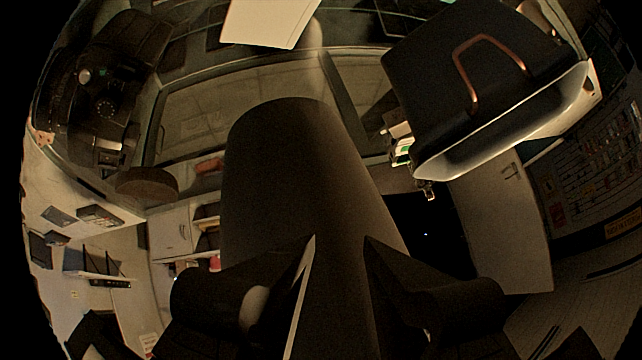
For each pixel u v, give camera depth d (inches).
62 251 12.17
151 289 51.23
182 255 49.12
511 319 65.81
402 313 2.11
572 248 71.54
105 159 3.43
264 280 2.19
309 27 21.00
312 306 5.99
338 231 7.29
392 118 12.73
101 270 27.36
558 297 51.09
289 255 3.01
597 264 40.10
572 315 32.15
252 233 6.93
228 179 8.35
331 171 8.33
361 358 5.44
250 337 2.41
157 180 9.60
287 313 2.83
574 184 69.81
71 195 5.90
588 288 34.88
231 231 7.33
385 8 18.06
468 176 75.65
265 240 6.78
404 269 2.65
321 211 7.41
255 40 3.82
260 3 2.93
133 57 2.49
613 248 33.09
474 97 4.39
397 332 2.62
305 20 3.74
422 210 226.61
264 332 2.52
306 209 7.30
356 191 8.53
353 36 24.01
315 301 6.08
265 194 7.40
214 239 65.16
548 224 93.84
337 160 8.77
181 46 13.59
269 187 7.49
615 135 31.29
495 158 60.10
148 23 2.75
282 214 7.11
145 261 53.86
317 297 6.14
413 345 2.42
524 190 49.94
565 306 40.97
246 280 2.09
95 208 8.59
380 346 2.66
